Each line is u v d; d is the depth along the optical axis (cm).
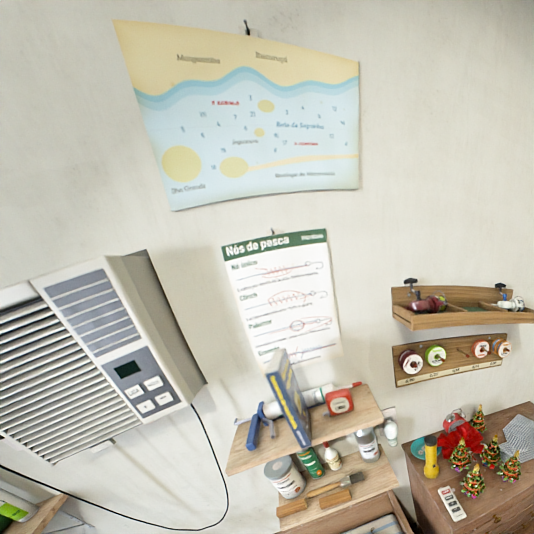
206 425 40.3
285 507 57.1
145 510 33.7
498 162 37.1
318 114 14.9
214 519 55.1
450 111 23.3
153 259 14.6
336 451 70.7
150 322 17.0
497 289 67.6
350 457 78.3
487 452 82.5
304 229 30.6
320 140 18.8
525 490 80.9
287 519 56.2
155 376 20.7
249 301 32.7
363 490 68.7
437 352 69.5
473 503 74.1
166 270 17.4
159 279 17.2
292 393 38.5
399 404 79.1
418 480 89.4
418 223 42.6
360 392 62.1
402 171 31.3
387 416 78.0
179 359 25.9
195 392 31.1
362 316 52.3
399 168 30.4
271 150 15.8
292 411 37.3
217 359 34.9
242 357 39.0
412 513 136.4
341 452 76.8
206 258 21.6
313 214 29.4
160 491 36.2
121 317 12.1
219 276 25.5
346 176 26.6
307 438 42.8
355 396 60.3
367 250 41.5
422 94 18.7
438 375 78.8
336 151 21.8
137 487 29.9
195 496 46.2
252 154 14.5
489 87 20.2
